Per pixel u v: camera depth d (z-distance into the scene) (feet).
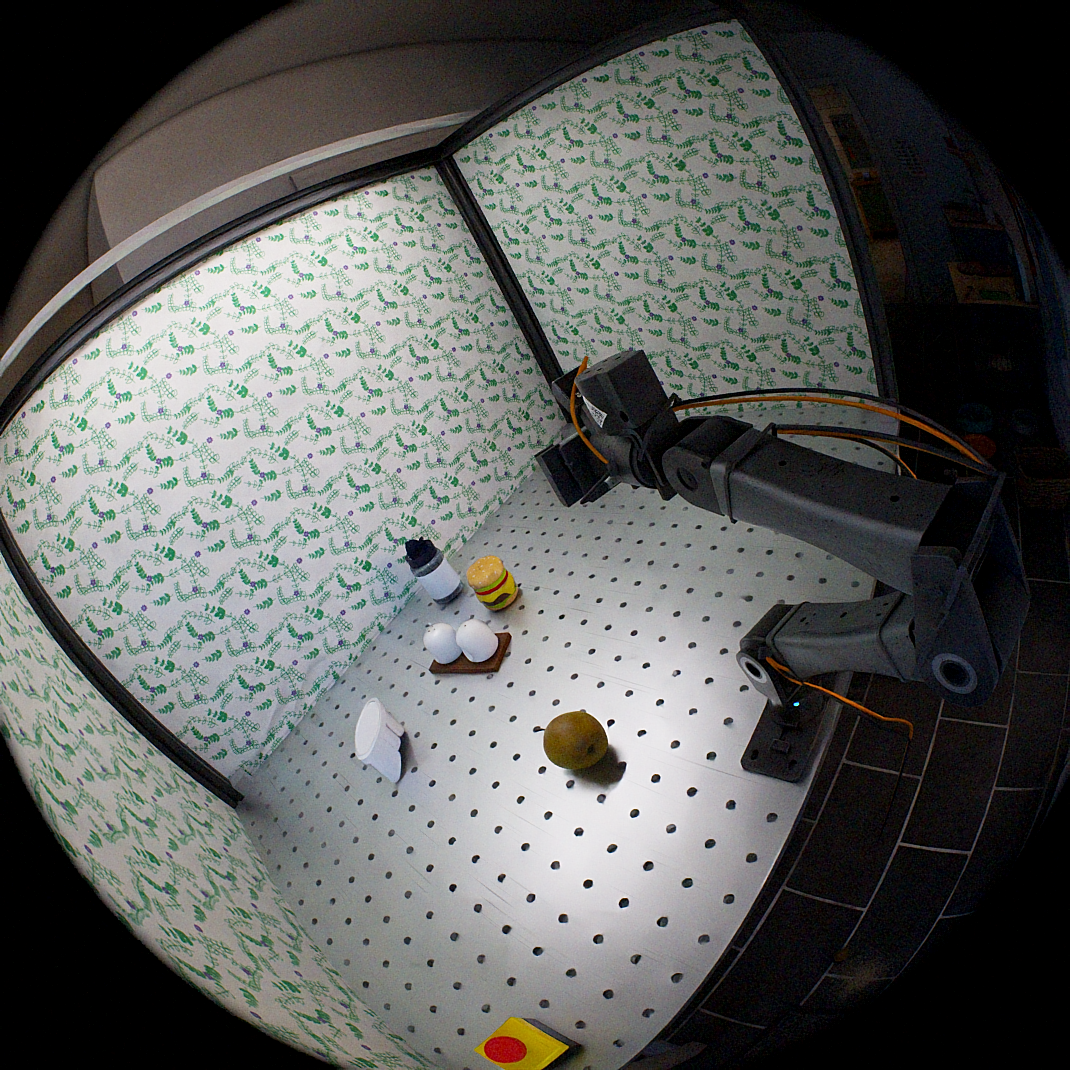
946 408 6.930
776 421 3.473
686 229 3.050
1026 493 4.477
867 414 3.014
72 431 1.972
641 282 3.554
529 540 3.696
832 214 2.382
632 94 2.493
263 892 1.772
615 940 1.330
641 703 2.151
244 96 3.346
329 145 2.307
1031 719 2.854
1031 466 4.684
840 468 1.003
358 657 3.453
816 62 7.035
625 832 1.682
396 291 3.501
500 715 2.458
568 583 3.089
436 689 2.825
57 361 1.741
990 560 0.787
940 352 8.271
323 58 3.794
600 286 3.783
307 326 3.042
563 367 4.613
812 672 1.340
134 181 2.803
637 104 2.536
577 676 2.489
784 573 2.349
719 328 3.445
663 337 3.785
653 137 2.671
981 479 0.731
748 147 2.384
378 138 2.569
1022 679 3.245
